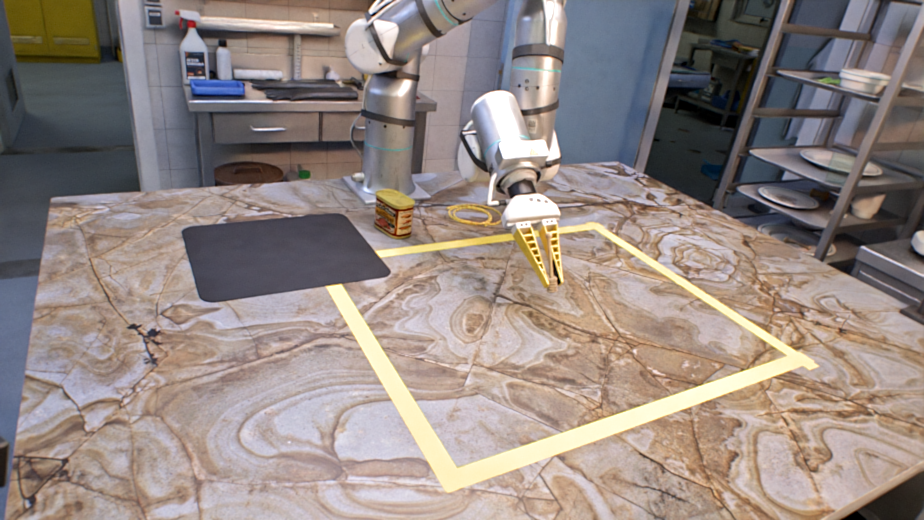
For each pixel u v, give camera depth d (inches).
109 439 28.95
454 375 36.58
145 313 38.51
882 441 35.56
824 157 79.71
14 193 130.46
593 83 111.93
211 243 47.85
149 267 43.61
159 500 26.24
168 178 105.00
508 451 31.41
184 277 42.95
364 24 51.06
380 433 31.51
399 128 57.64
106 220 49.43
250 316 39.61
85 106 194.11
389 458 30.04
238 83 92.43
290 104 90.84
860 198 75.45
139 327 37.13
